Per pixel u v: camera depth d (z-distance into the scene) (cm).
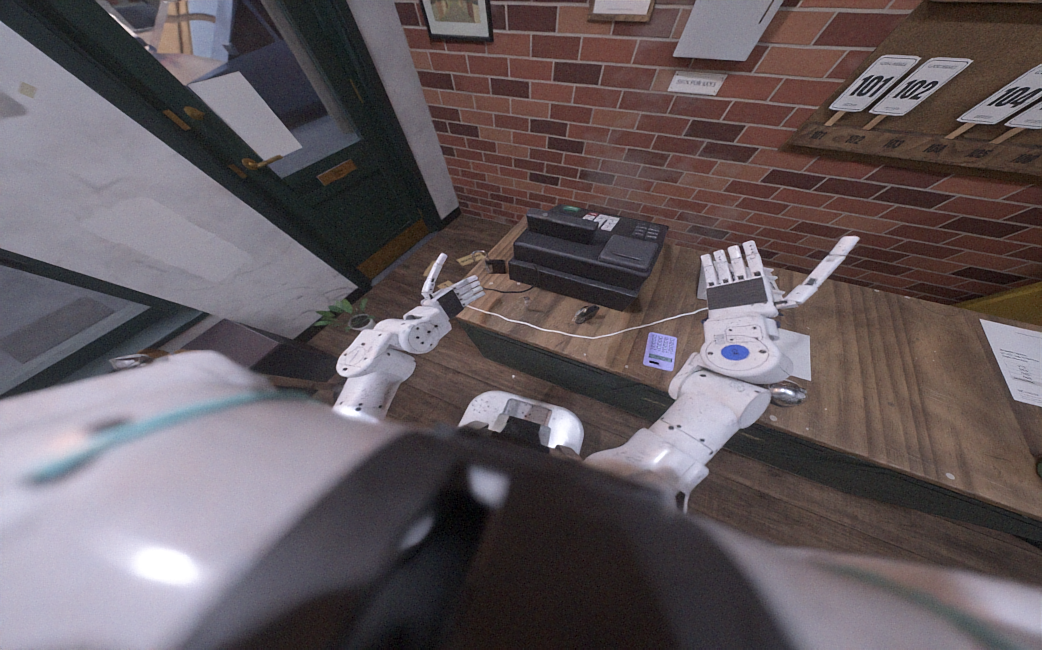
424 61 133.7
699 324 66.9
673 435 32.4
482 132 157.8
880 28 78.0
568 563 5.6
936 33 74.9
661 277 76.2
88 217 78.3
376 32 116.2
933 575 10.2
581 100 123.5
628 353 62.8
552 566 5.5
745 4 79.2
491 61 122.7
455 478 8.2
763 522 110.9
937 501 64.5
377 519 5.8
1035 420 52.3
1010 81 77.4
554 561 5.6
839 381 57.7
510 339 79.1
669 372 59.9
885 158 102.2
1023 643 6.4
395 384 41.6
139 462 6.4
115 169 78.1
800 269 161.7
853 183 113.7
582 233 55.9
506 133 152.6
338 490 6.3
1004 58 74.5
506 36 112.3
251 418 8.5
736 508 113.7
